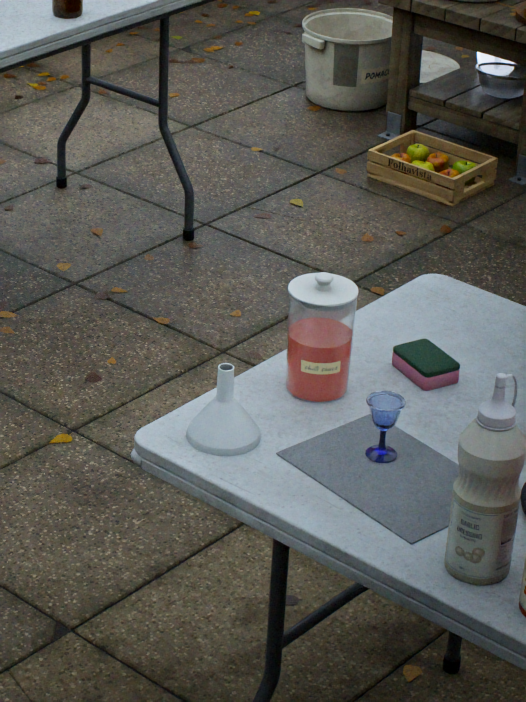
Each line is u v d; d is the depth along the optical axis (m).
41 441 3.927
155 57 6.099
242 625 3.336
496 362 2.732
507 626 2.154
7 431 3.967
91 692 3.175
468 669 3.202
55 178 5.197
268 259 4.706
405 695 3.143
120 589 3.443
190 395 4.092
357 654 3.250
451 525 2.228
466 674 3.190
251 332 4.353
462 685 3.163
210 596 3.418
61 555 3.546
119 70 5.991
